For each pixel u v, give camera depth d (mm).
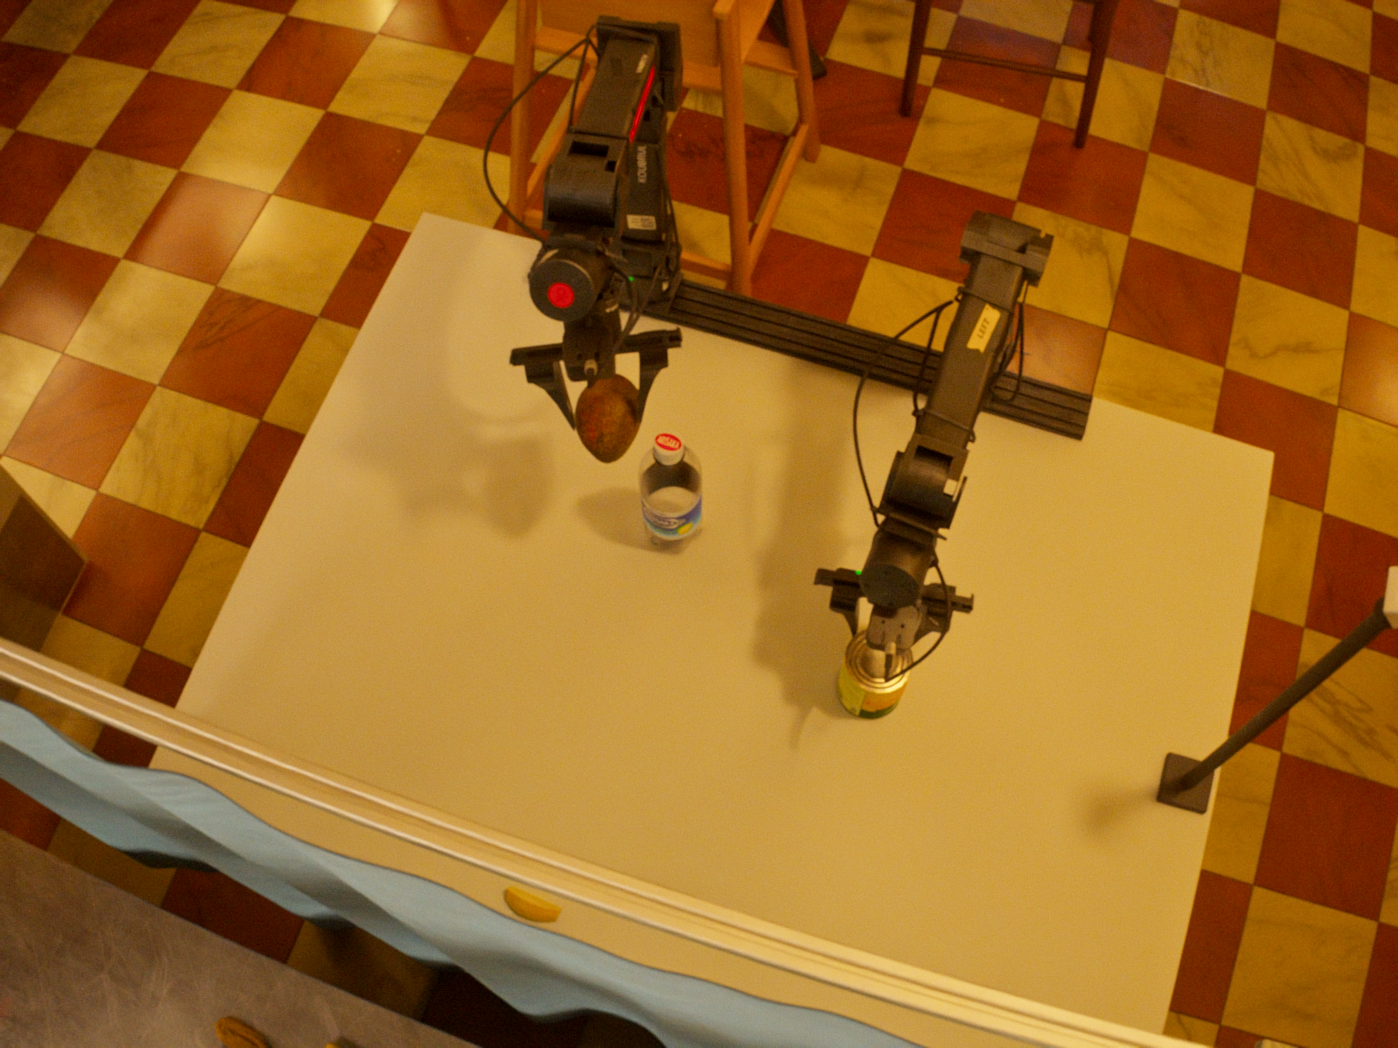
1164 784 1517
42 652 2394
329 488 1684
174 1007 1289
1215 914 2209
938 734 1556
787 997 1431
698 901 678
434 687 1576
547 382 1345
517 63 2293
